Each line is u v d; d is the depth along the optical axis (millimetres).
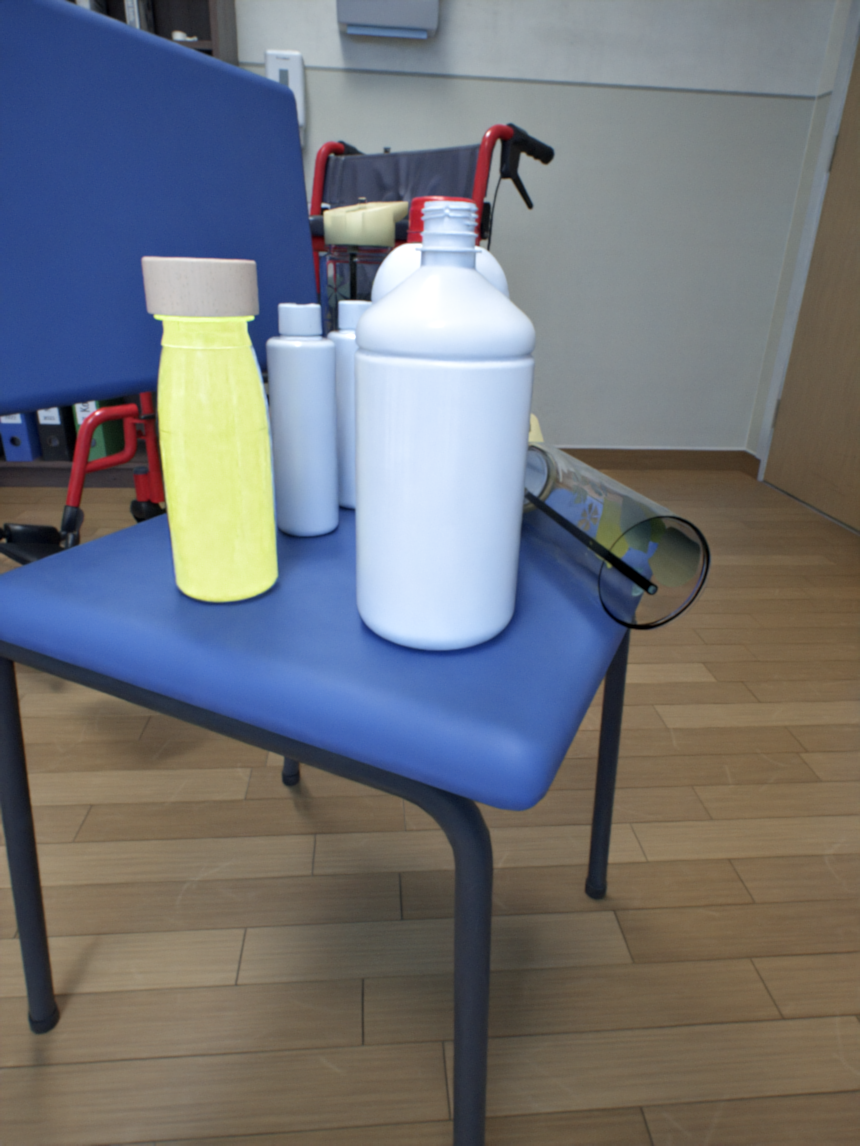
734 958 784
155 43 542
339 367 579
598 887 845
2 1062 656
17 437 2206
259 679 379
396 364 336
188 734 1119
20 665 1291
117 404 2391
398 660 390
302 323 504
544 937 799
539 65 2208
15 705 535
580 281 2463
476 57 2187
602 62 2219
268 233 675
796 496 2424
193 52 577
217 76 599
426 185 1455
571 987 744
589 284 2470
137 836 918
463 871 376
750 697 1272
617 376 2601
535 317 2497
